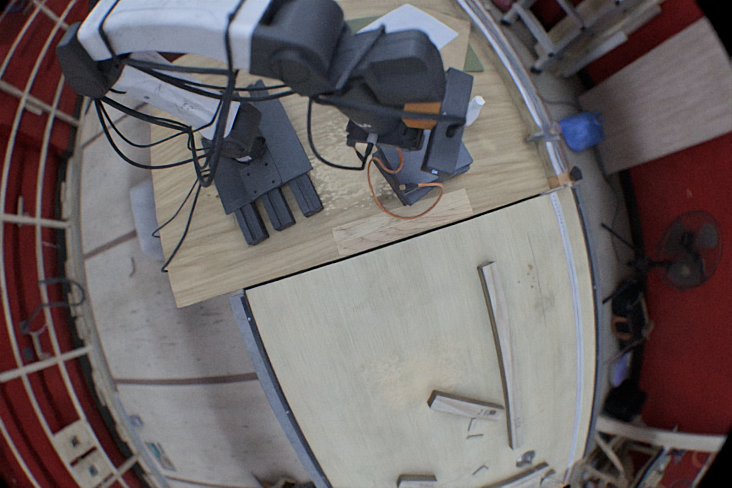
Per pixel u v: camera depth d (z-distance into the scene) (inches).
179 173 21.90
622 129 39.73
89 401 41.74
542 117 20.47
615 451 35.05
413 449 20.97
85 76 5.21
